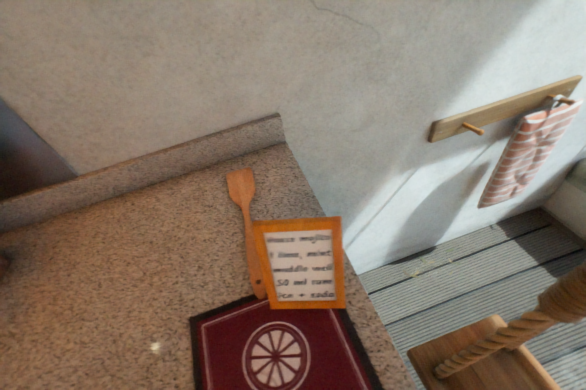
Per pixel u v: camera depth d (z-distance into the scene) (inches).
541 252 52.03
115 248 20.57
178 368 14.48
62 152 21.17
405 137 31.50
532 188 51.13
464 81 28.30
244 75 21.31
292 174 22.91
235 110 23.11
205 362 14.33
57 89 18.23
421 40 23.67
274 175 23.16
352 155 30.99
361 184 35.09
